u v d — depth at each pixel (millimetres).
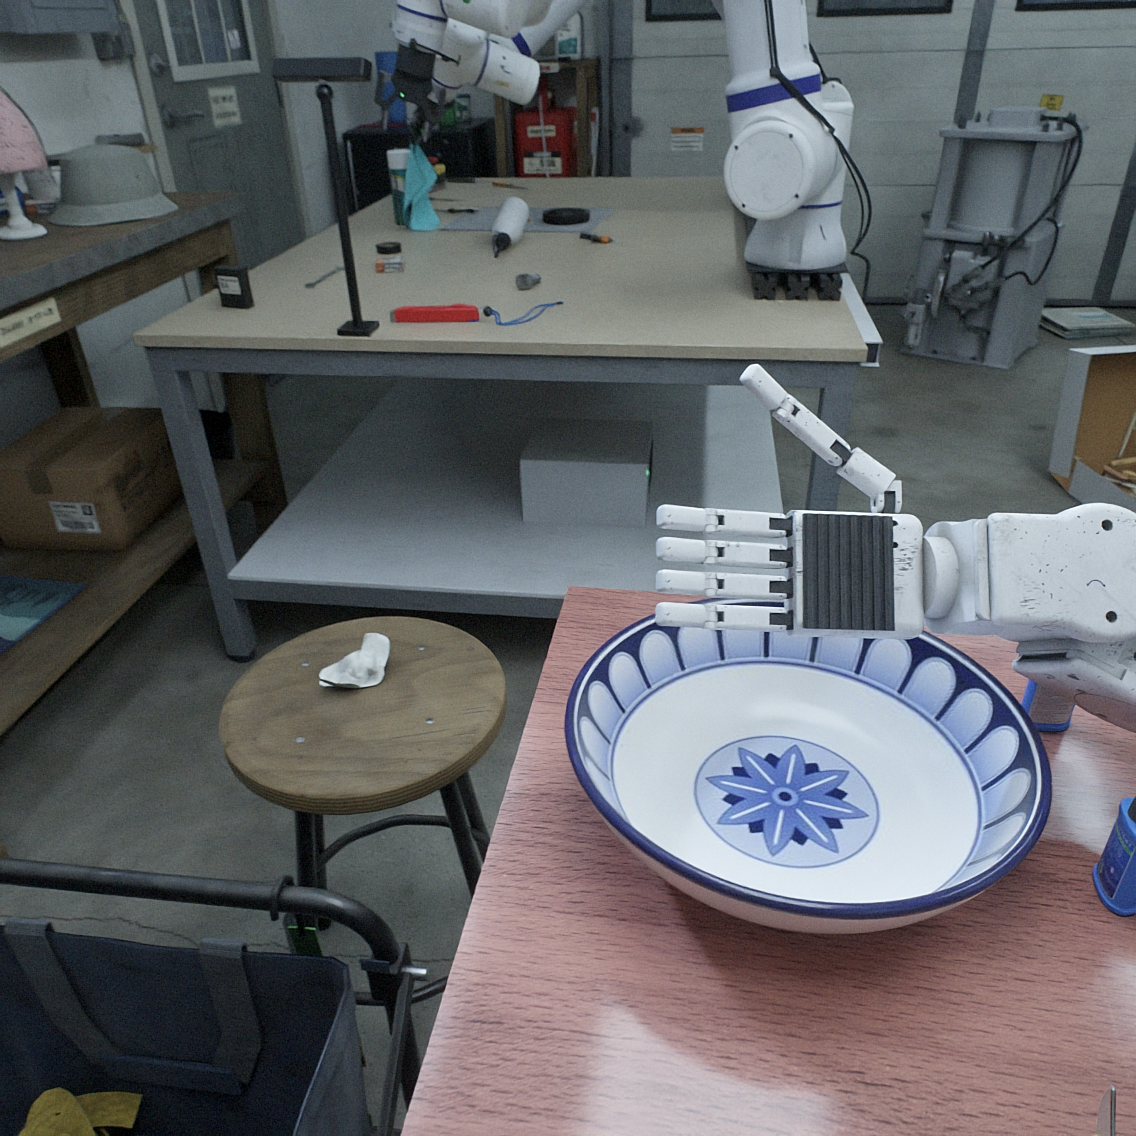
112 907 1480
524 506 2066
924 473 2798
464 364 1596
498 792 1680
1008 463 2845
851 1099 458
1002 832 532
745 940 539
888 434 3064
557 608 1840
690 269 1965
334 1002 797
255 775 945
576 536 2023
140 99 2688
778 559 568
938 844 568
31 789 1717
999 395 3349
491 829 1604
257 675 1085
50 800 1691
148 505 2107
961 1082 464
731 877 557
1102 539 528
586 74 3775
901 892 535
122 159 1813
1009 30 3773
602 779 586
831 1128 447
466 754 969
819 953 530
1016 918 547
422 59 1768
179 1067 867
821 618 554
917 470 2818
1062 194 3519
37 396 2349
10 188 1658
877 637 567
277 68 1422
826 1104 457
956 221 3541
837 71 3942
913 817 596
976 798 581
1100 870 561
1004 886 567
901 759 639
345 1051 742
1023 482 2728
